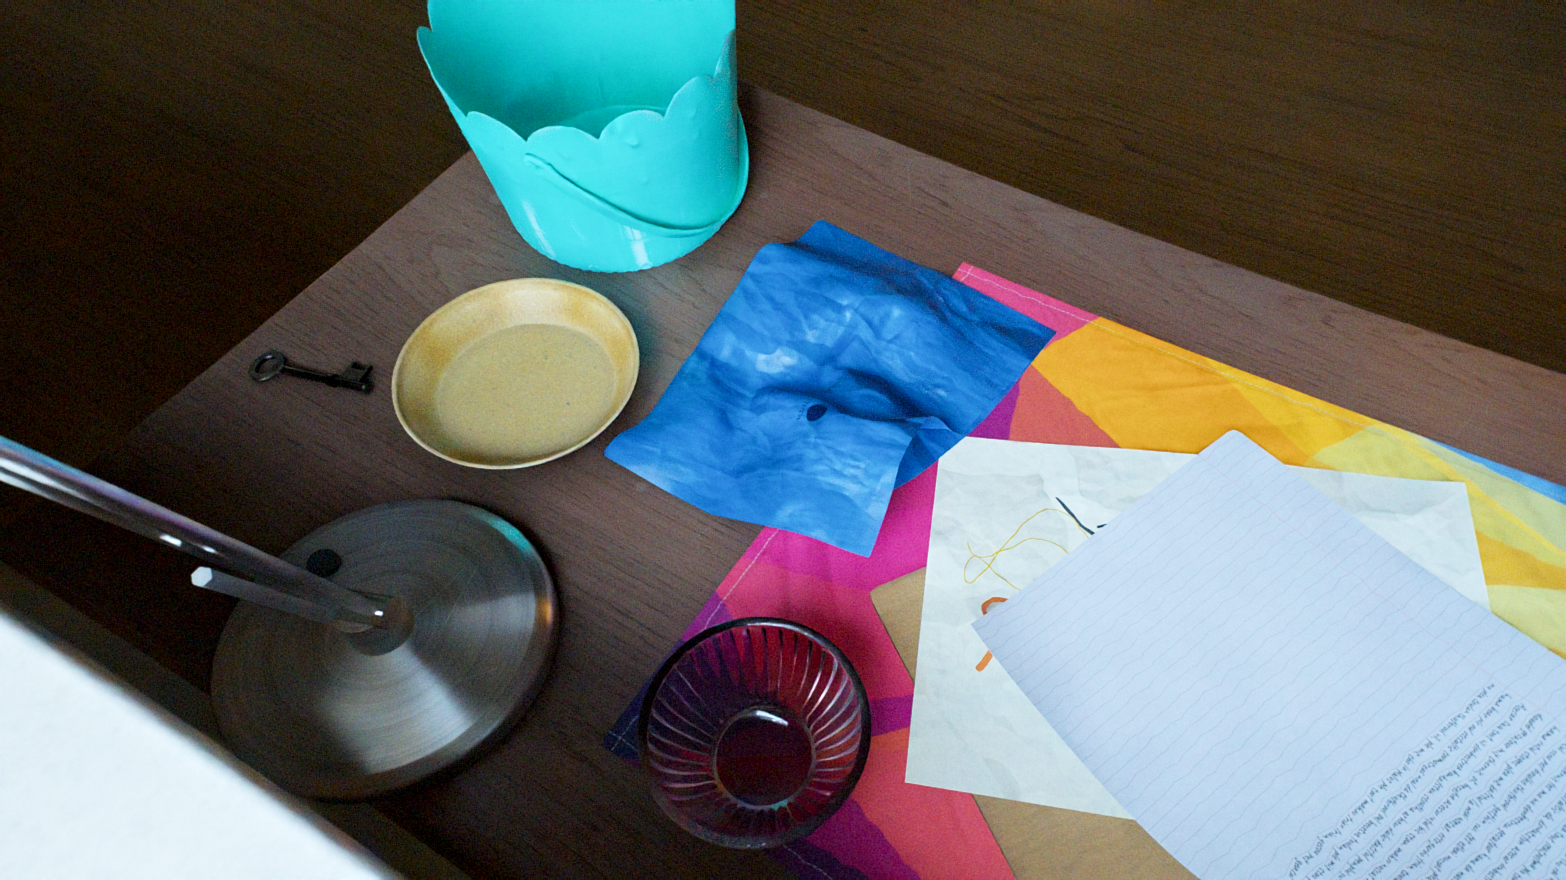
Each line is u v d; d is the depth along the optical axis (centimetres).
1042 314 64.7
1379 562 54.6
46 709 36.0
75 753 35.1
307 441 62.0
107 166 187.1
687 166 62.7
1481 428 58.9
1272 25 194.2
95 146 189.7
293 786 49.8
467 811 50.2
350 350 65.5
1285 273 164.4
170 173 186.0
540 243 67.8
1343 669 51.4
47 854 33.5
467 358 64.3
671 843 48.9
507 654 52.3
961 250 67.9
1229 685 51.2
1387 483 57.2
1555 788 48.1
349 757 50.0
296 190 183.4
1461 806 47.7
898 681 52.4
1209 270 65.9
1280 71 188.0
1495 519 55.9
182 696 103.7
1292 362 61.9
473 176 73.3
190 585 57.3
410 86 196.7
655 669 53.4
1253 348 62.5
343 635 50.8
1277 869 45.8
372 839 83.4
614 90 75.2
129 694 36.4
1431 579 54.1
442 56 63.7
